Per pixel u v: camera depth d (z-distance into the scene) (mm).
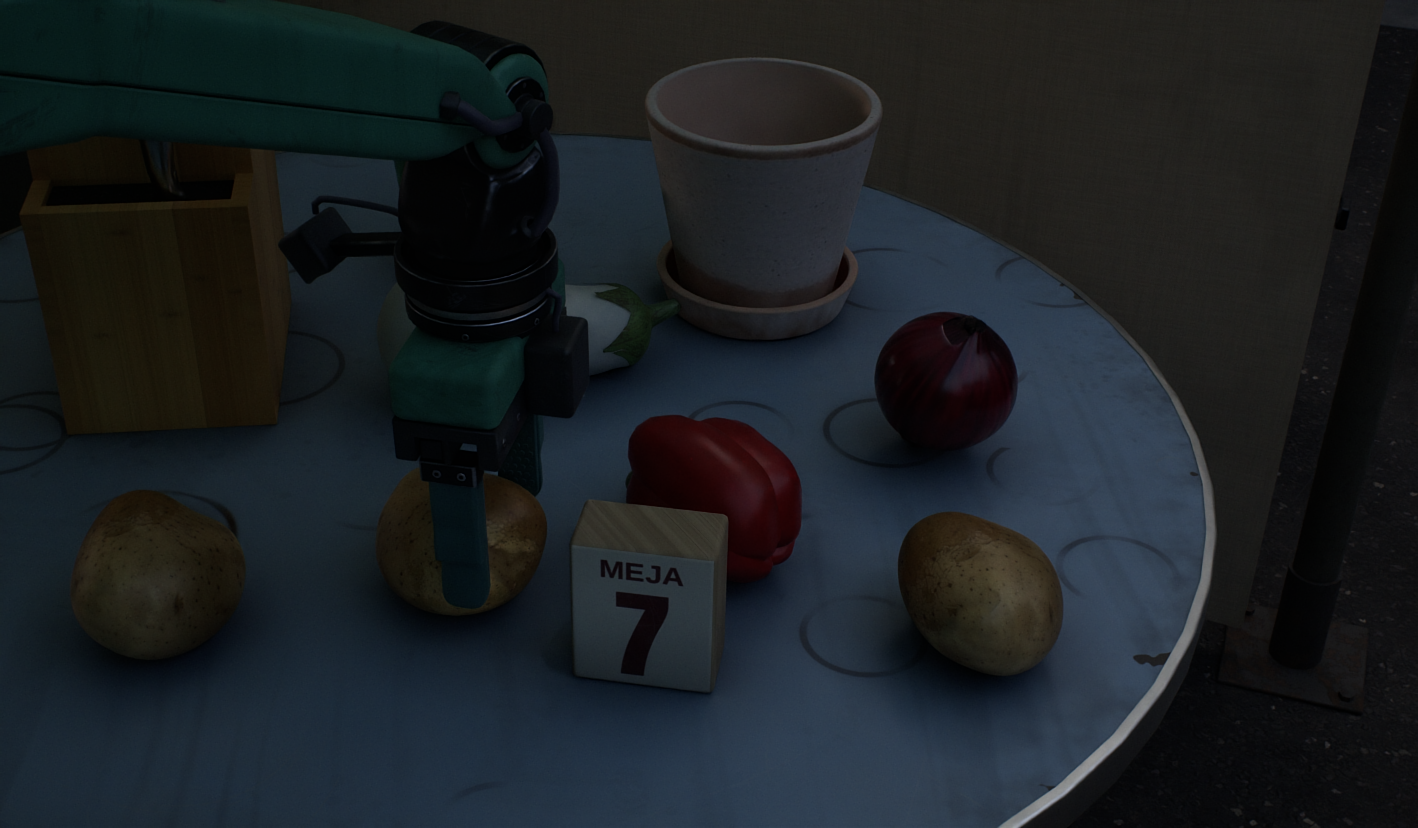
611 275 1179
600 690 844
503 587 866
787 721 828
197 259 958
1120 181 1809
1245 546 1966
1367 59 1678
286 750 806
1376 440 2399
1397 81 3434
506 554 865
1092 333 1128
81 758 800
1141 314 1879
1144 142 1781
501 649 867
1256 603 2106
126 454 997
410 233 773
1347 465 1862
